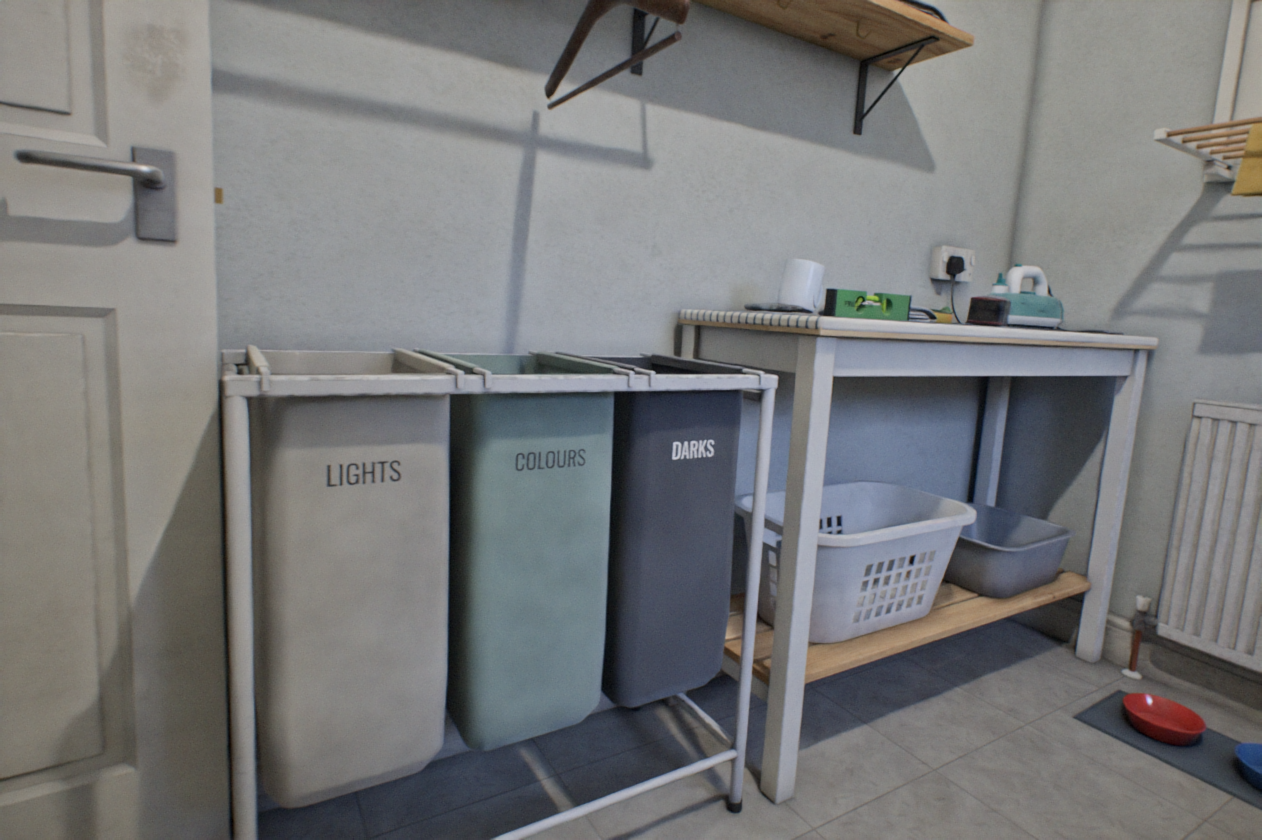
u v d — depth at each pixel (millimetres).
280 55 1031
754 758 1371
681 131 1420
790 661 1208
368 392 789
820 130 1620
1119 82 1840
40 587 838
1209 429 1615
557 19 1248
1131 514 1839
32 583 833
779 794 1243
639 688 1103
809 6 1382
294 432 781
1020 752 1443
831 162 1653
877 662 1789
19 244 782
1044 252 2016
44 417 818
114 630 890
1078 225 1935
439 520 885
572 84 1281
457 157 1189
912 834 1192
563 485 975
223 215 1022
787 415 1696
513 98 1226
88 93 802
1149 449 1800
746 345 1301
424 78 1143
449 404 989
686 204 1451
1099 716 1591
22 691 843
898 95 1741
